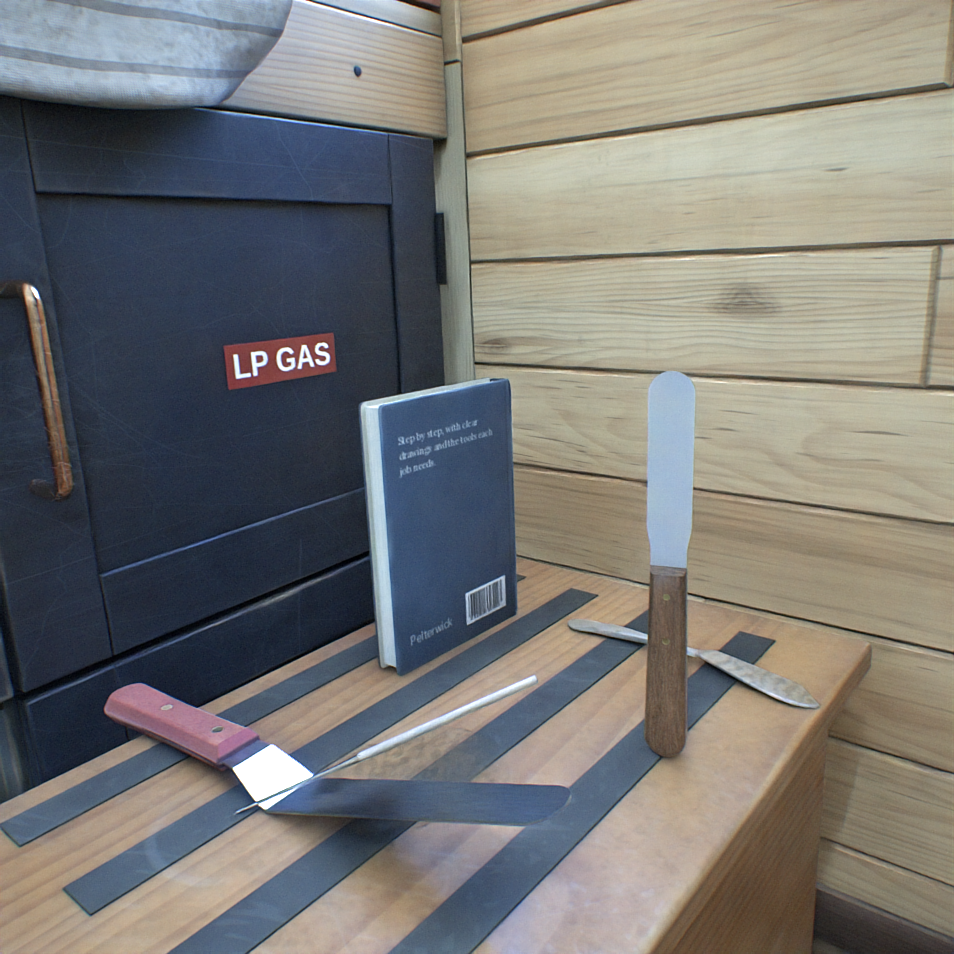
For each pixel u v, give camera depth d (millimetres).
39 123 442
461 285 758
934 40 495
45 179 448
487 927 321
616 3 613
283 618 622
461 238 746
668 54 594
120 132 478
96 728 513
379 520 505
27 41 419
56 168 452
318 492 641
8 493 454
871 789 624
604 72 627
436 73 705
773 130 562
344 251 631
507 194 705
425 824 380
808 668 509
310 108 605
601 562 731
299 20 587
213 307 547
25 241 444
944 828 597
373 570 513
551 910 329
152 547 533
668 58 595
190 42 467
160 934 326
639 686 497
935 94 501
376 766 429
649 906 329
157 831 386
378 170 641
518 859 356
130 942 323
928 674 580
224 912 334
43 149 446
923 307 530
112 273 490
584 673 513
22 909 342
